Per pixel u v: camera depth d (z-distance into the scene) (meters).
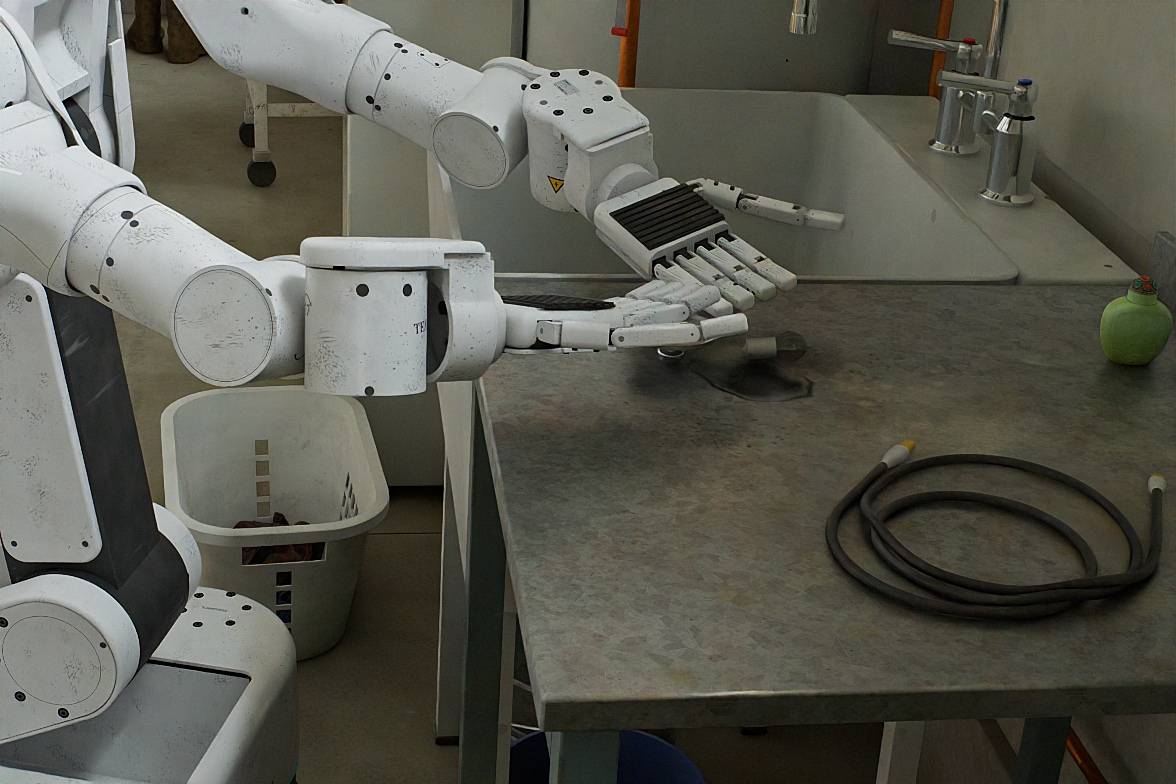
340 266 1.065
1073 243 1.607
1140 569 1.043
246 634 1.830
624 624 0.973
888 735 1.755
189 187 4.279
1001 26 1.715
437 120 1.490
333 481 2.707
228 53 1.509
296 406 2.711
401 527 2.824
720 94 2.022
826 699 0.927
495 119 1.474
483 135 1.477
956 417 1.247
